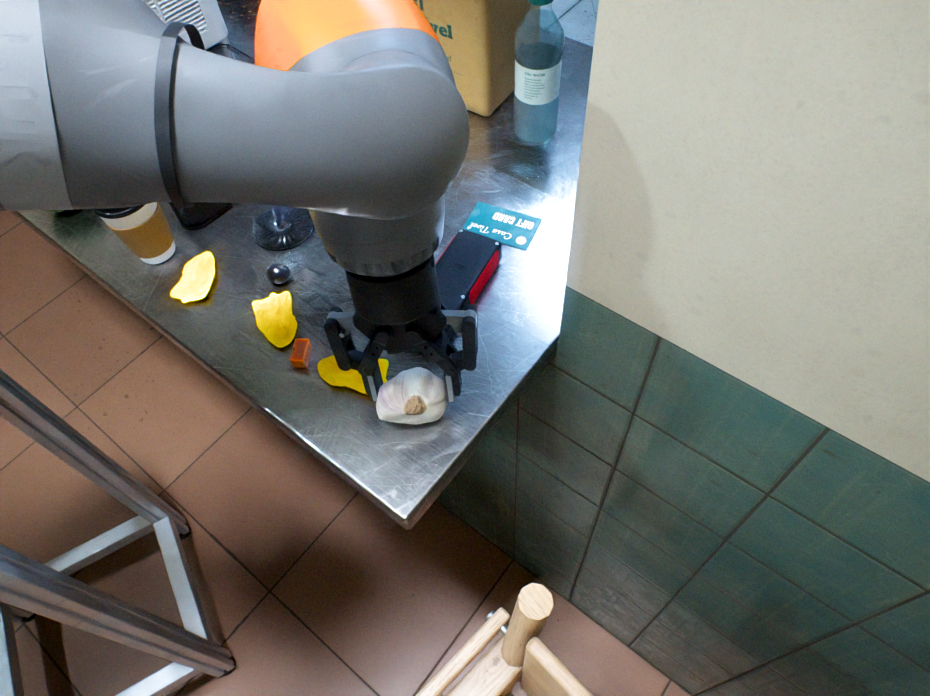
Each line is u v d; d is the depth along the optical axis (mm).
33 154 336
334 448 648
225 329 739
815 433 540
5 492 1686
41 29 320
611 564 1096
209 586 1520
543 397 821
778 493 634
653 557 954
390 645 1424
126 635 1038
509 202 822
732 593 864
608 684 1356
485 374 684
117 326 1967
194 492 1653
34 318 2005
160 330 766
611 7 393
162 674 1294
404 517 605
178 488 1662
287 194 384
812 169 382
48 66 322
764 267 454
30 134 329
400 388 621
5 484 1699
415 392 624
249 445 1717
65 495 1671
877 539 585
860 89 335
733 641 981
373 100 367
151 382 1847
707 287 503
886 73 322
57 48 323
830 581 685
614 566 1093
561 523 1115
